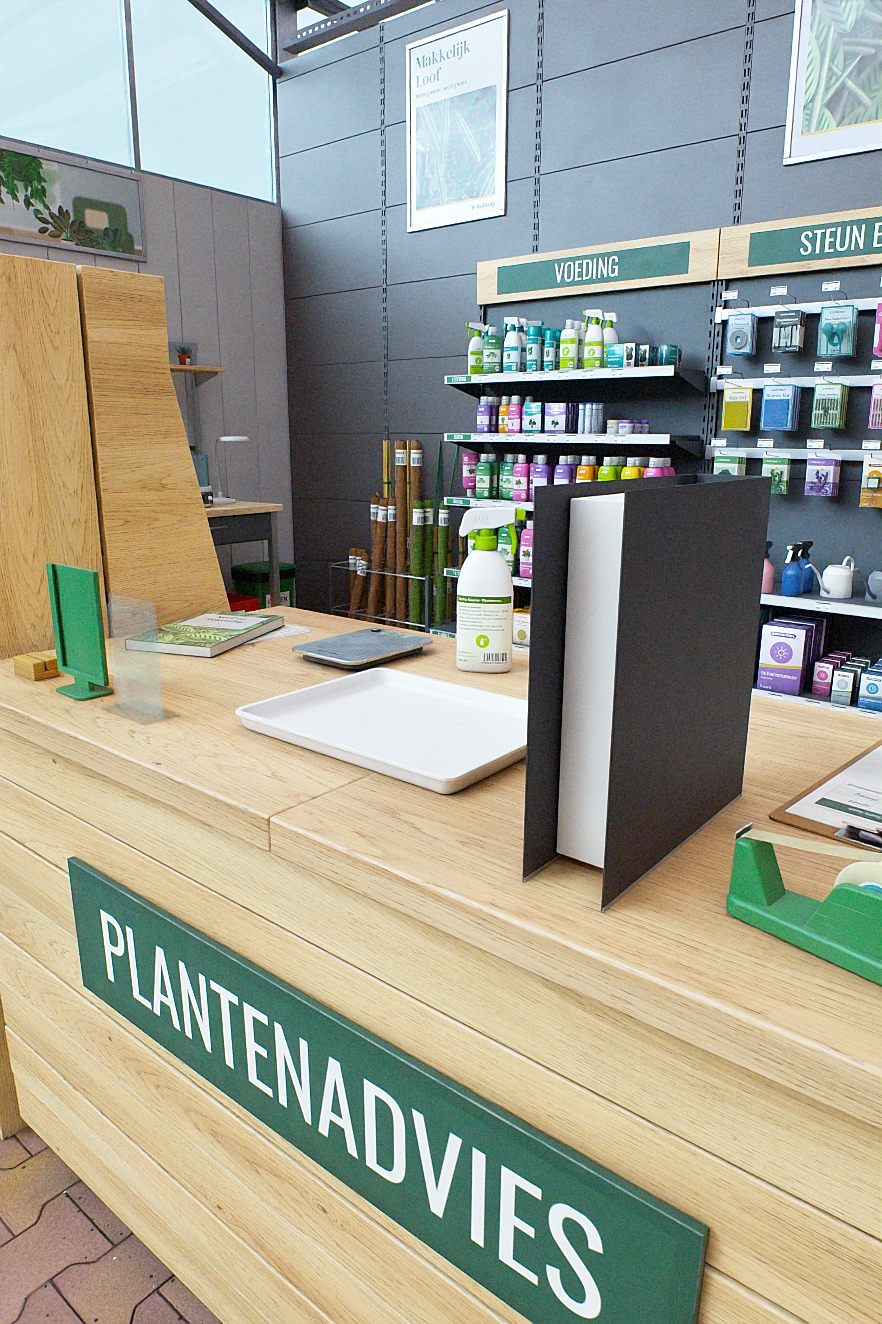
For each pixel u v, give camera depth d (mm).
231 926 955
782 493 3614
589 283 3936
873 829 794
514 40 4029
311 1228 974
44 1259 1360
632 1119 650
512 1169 725
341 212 4903
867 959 576
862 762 957
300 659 1401
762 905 641
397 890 730
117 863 1099
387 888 738
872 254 3197
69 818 1162
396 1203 841
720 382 3651
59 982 1294
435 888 702
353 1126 860
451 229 4461
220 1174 1093
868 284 3256
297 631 1589
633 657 631
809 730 1073
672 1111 623
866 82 3170
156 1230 1259
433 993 762
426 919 715
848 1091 510
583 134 3911
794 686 3327
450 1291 833
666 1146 635
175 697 1199
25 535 1445
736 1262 615
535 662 665
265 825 833
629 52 3705
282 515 5609
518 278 4161
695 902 678
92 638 1180
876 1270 547
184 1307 1287
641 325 3857
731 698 806
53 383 1439
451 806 853
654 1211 637
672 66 3604
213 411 5076
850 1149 541
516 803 860
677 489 642
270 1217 1033
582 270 3945
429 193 4494
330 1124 886
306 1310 1021
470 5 4135
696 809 783
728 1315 626
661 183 3733
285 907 879
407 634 1479
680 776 739
